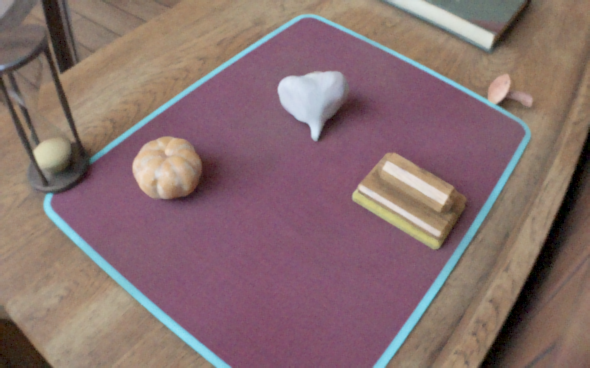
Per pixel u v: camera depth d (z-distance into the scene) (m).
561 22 0.720
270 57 0.586
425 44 0.629
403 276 0.415
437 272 0.418
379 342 0.377
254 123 0.516
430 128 0.526
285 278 0.409
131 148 0.487
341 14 0.659
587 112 0.433
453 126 0.531
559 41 0.678
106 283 0.398
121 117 0.517
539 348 0.230
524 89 0.588
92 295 0.390
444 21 0.649
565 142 0.403
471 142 0.517
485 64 0.613
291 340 0.376
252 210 0.449
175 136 0.499
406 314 0.393
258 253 0.422
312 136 0.501
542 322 0.261
